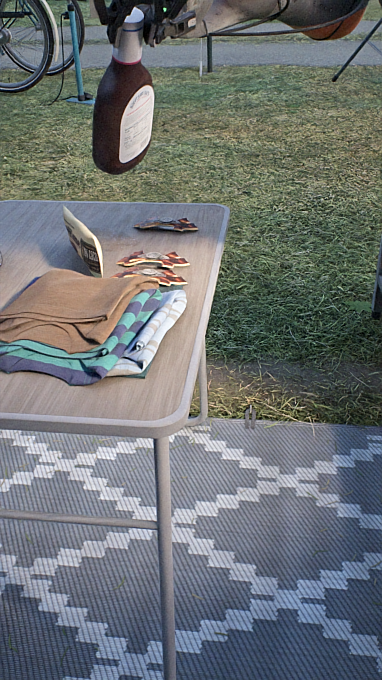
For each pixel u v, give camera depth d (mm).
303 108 3929
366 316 1768
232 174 2848
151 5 822
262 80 4743
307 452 1300
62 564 1084
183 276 866
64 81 4861
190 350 709
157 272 853
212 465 1276
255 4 1228
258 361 1592
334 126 3542
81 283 788
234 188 2711
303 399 1449
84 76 5074
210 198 2605
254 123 3634
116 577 1059
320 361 1587
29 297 776
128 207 1099
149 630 975
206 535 1125
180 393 642
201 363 1257
